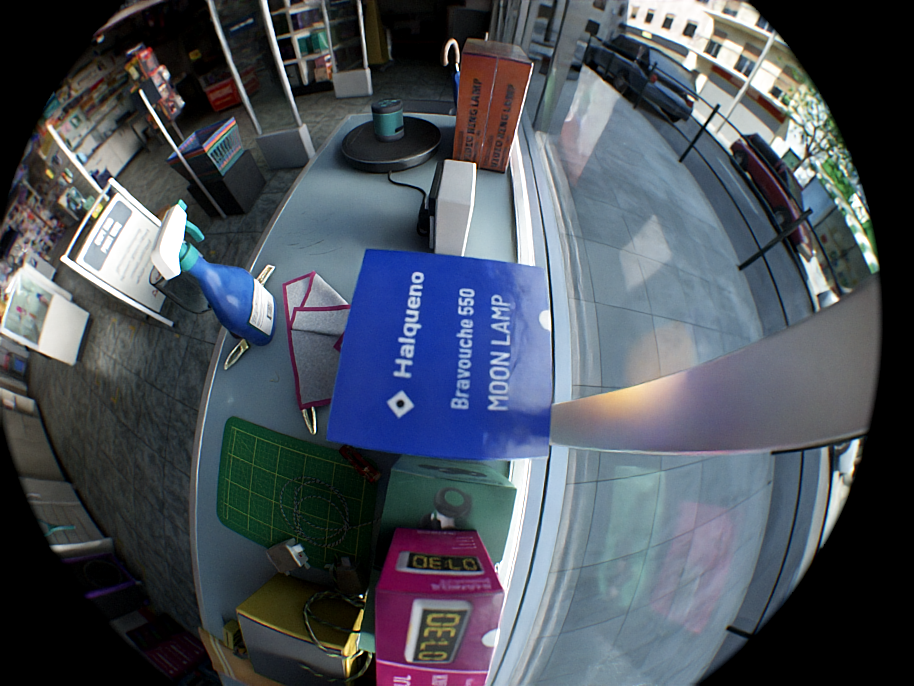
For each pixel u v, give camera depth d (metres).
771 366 0.055
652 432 0.142
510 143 0.501
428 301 0.211
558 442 0.292
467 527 0.201
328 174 0.576
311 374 0.388
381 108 0.466
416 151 0.543
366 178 0.566
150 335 0.936
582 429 0.245
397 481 0.218
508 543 0.284
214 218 1.257
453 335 0.201
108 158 1.540
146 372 0.855
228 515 0.278
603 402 0.218
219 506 0.282
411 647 0.078
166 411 0.798
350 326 0.201
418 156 0.544
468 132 0.493
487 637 0.082
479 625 0.087
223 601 0.192
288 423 0.357
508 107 0.415
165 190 1.481
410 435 0.172
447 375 0.189
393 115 0.489
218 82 1.702
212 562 0.230
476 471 0.284
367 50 2.036
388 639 0.080
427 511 0.207
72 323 0.682
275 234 0.498
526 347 0.199
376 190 0.548
